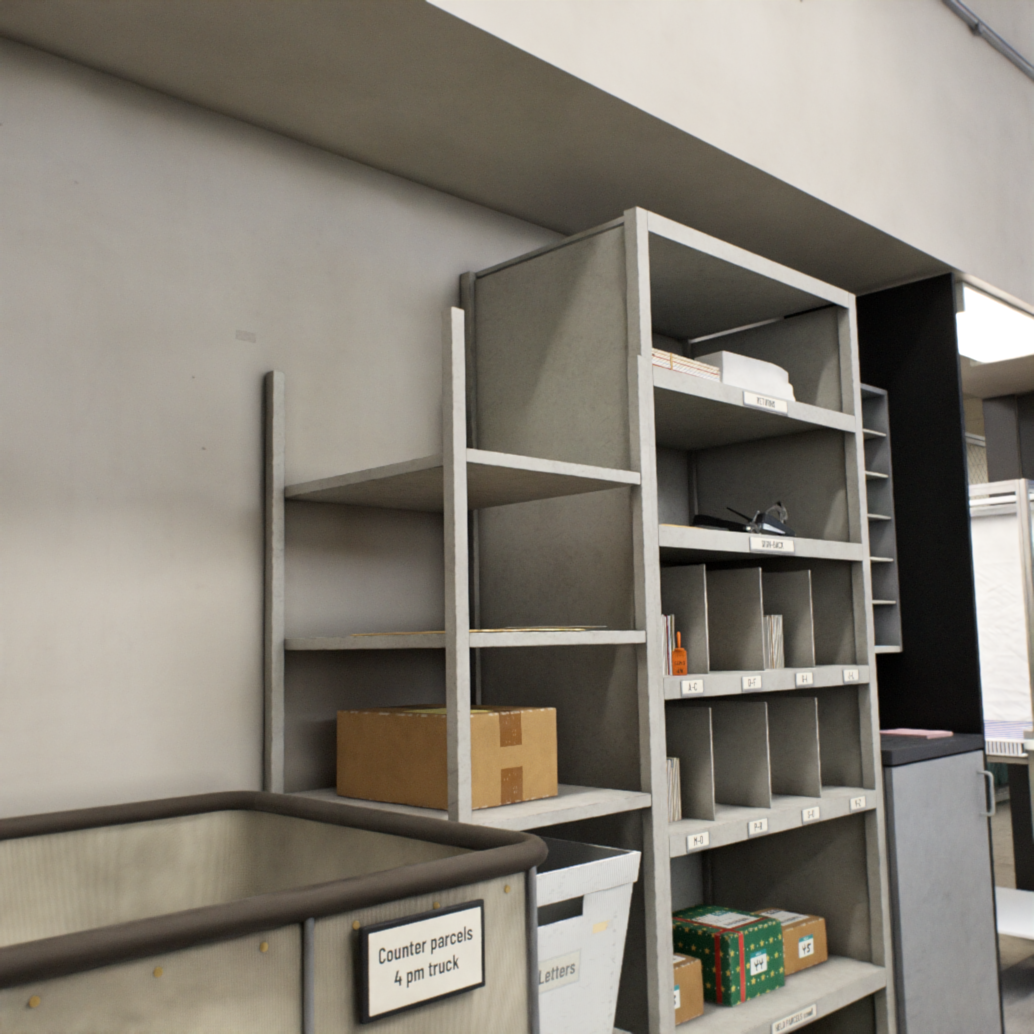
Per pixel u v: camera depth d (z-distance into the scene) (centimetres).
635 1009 182.2
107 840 159.3
